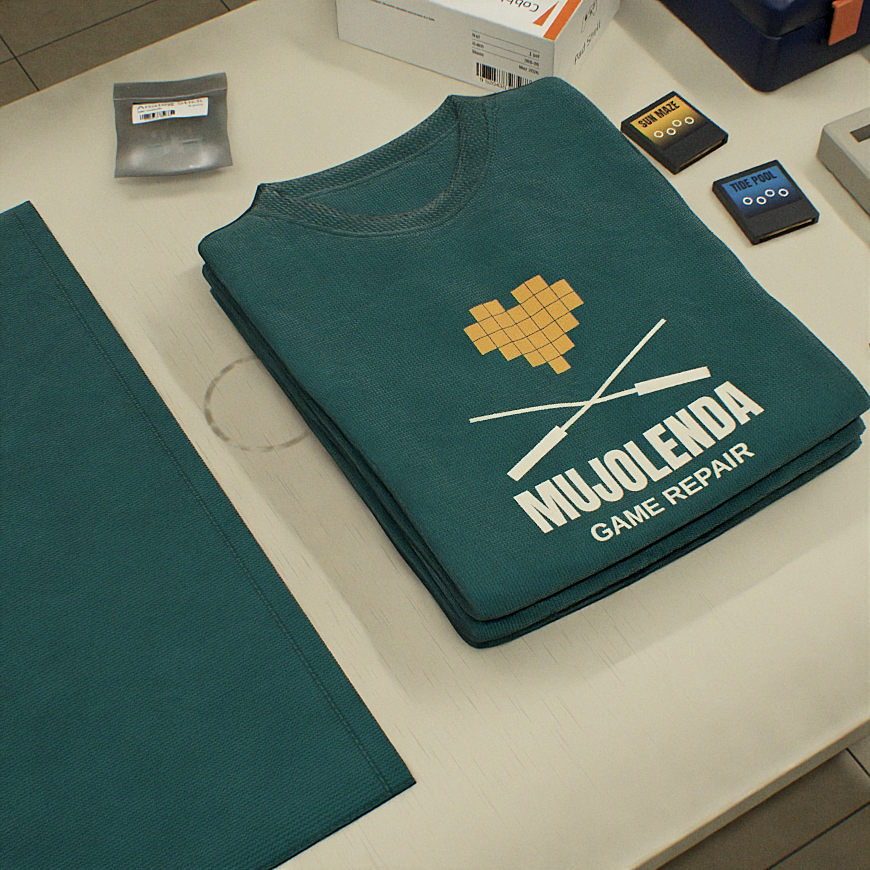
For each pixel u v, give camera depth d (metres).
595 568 0.934
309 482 1.032
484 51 1.201
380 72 1.241
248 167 1.187
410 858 0.893
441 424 0.987
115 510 1.017
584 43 1.227
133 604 0.980
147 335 1.101
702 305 1.037
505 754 0.926
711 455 0.975
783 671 0.952
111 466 1.036
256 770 0.918
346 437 0.983
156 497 1.022
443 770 0.921
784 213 1.141
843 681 0.948
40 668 0.957
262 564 0.992
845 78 1.228
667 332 1.024
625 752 0.926
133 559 0.997
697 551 0.999
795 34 1.184
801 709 0.939
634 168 1.099
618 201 1.087
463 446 0.979
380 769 0.916
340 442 0.993
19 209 1.161
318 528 1.013
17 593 0.985
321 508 1.021
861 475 1.028
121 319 1.109
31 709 0.942
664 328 1.026
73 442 1.047
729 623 0.971
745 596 0.981
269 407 1.066
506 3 1.187
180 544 1.002
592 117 1.126
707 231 1.066
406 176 1.116
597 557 0.935
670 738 0.930
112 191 1.176
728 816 0.917
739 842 1.742
